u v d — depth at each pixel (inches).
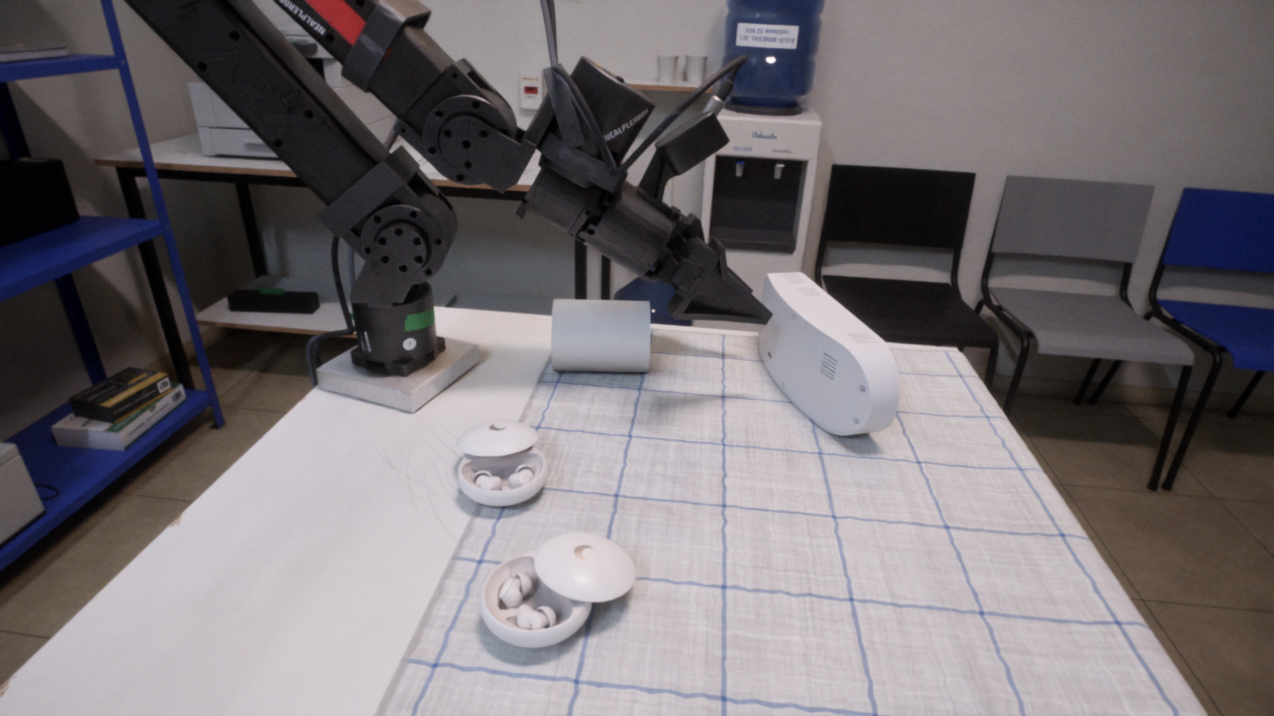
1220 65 78.19
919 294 85.61
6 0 68.07
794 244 77.81
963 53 80.61
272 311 89.46
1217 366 74.09
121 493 71.86
